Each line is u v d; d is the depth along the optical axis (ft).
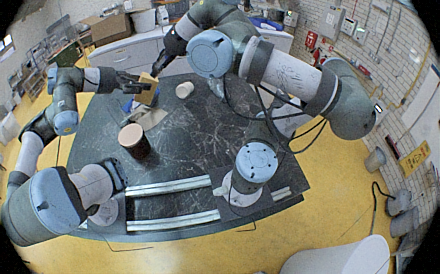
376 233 2.545
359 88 0.426
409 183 2.291
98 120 2.187
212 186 1.506
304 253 2.549
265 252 3.074
